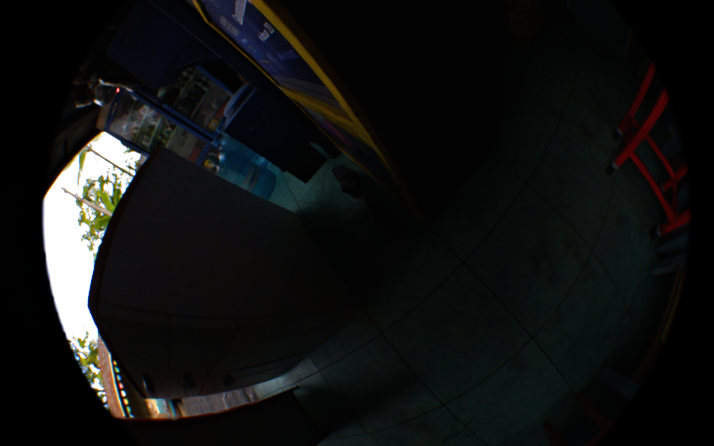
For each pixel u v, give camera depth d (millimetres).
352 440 433
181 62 260
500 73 284
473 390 380
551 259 414
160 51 164
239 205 567
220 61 1432
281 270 483
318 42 111
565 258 384
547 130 515
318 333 530
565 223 413
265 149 756
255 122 640
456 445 273
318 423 526
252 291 333
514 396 291
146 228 178
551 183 473
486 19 154
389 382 516
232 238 411
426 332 540
